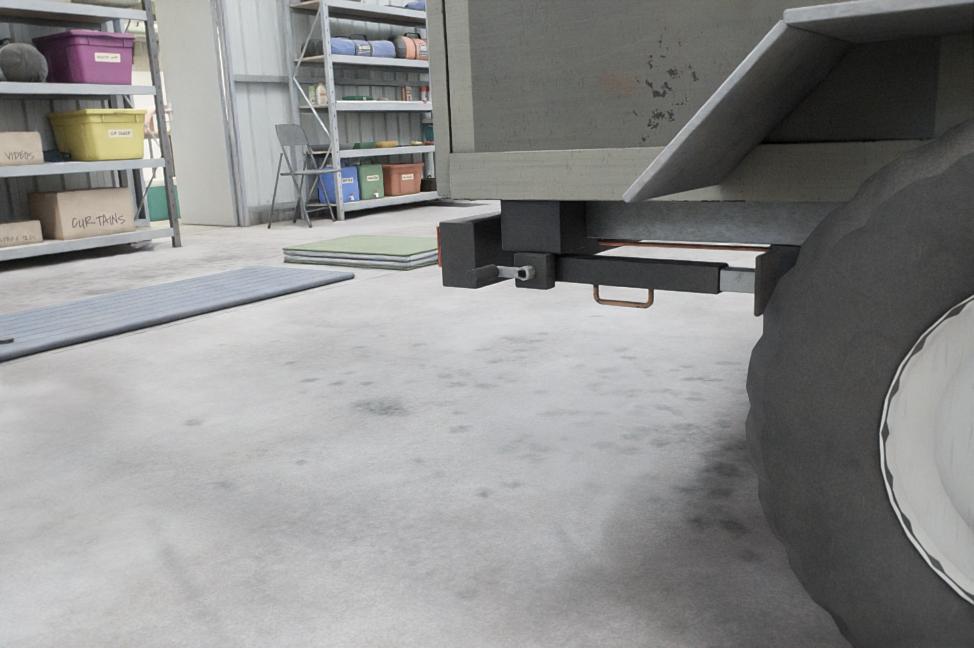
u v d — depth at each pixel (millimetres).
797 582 1232
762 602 1185
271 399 2241
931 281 802
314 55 7230
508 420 1990
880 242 818
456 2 1386
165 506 1598
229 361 2660
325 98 7465
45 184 5755
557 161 1322
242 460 1814
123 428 2061
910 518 880
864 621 904
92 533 1498
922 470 879
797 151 1108
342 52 7220
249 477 1719
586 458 1736
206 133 7127
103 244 5416
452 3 1391
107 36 5338
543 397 2151
